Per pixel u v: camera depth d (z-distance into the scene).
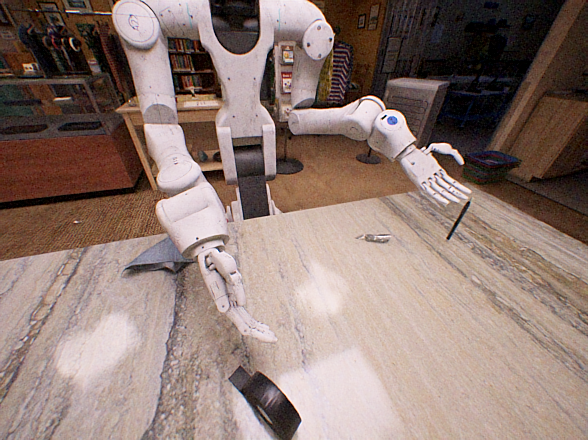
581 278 0.536
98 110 1.710
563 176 2.636
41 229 1.727
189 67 4.240
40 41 1.656
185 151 0.553
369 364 0.382
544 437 0.313
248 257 0.569
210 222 0.371
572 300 0.488
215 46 0.600
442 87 2.576
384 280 0.520
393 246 0.610
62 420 0.318
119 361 0.378
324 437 0.309
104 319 0.435
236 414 0.327
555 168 2.369
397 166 2.773
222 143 0.766
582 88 2.415
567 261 0.578
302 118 0.813
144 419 0.321
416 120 2.694
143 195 2.139
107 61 2.842
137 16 0.519
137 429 0.312
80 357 0.382
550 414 0.333
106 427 0.313
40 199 1.973
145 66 0.570
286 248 0.597
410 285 0.511
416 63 3.524
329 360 0.385
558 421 0.327
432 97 2.495
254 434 0.310
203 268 0.340
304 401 0.340
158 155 0.530
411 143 0.587
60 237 1.661
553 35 2.043
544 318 0.453
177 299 0.472
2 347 0.392
